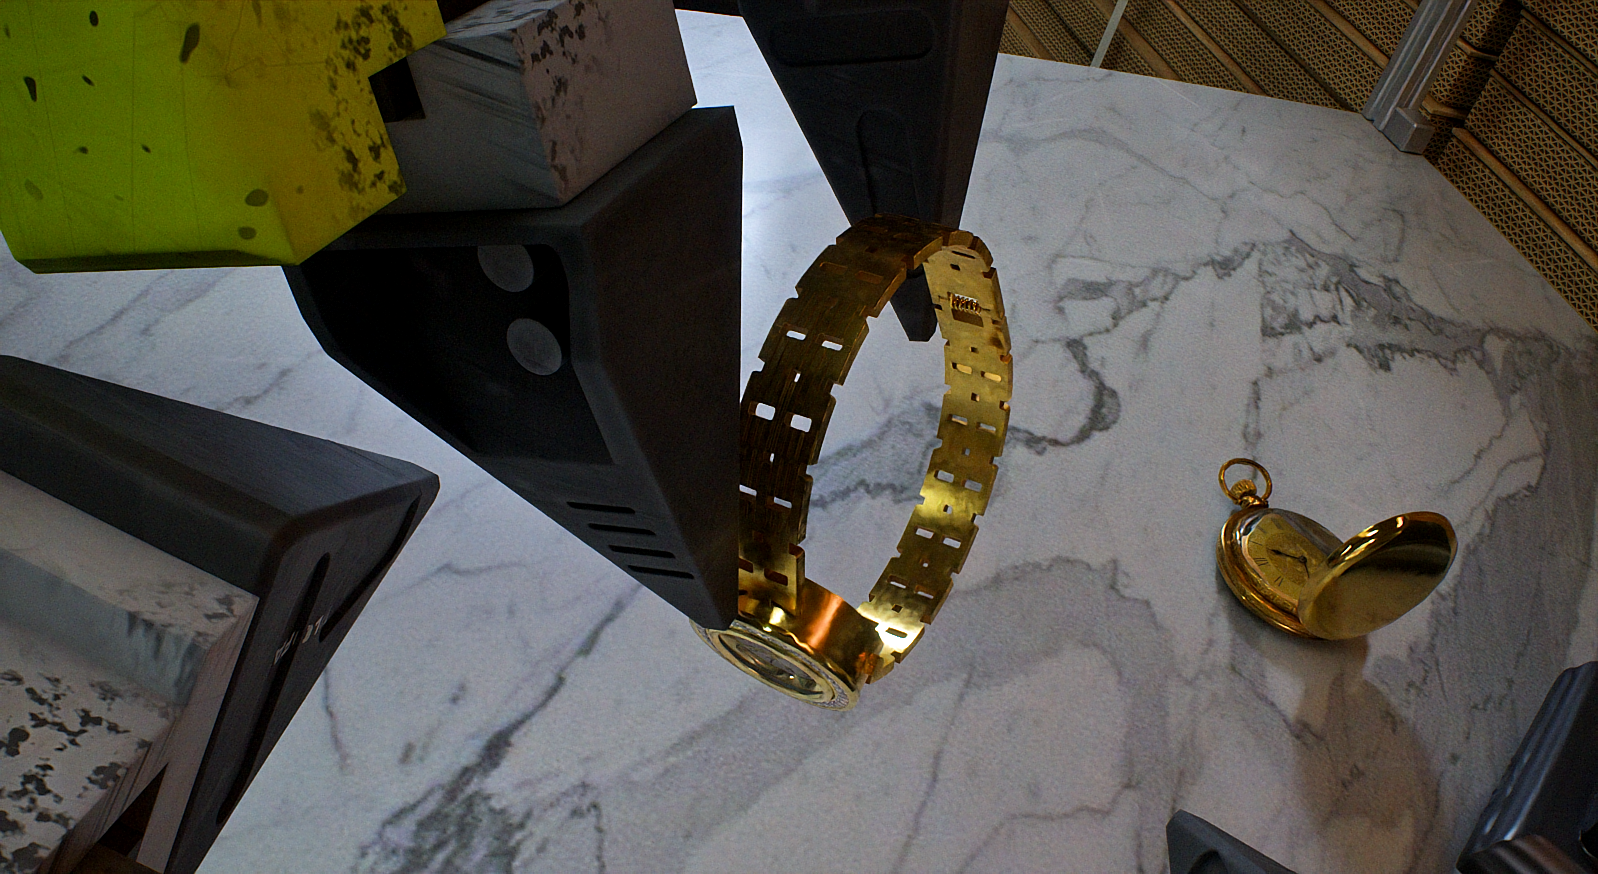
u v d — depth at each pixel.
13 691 0.066
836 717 0.318
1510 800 0.337
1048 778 0.321
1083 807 0.317
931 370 0.432
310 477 0.100
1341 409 0.484
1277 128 0.673
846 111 0.184
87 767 0.064
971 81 0.183
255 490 0.085
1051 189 0.549
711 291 0.122
